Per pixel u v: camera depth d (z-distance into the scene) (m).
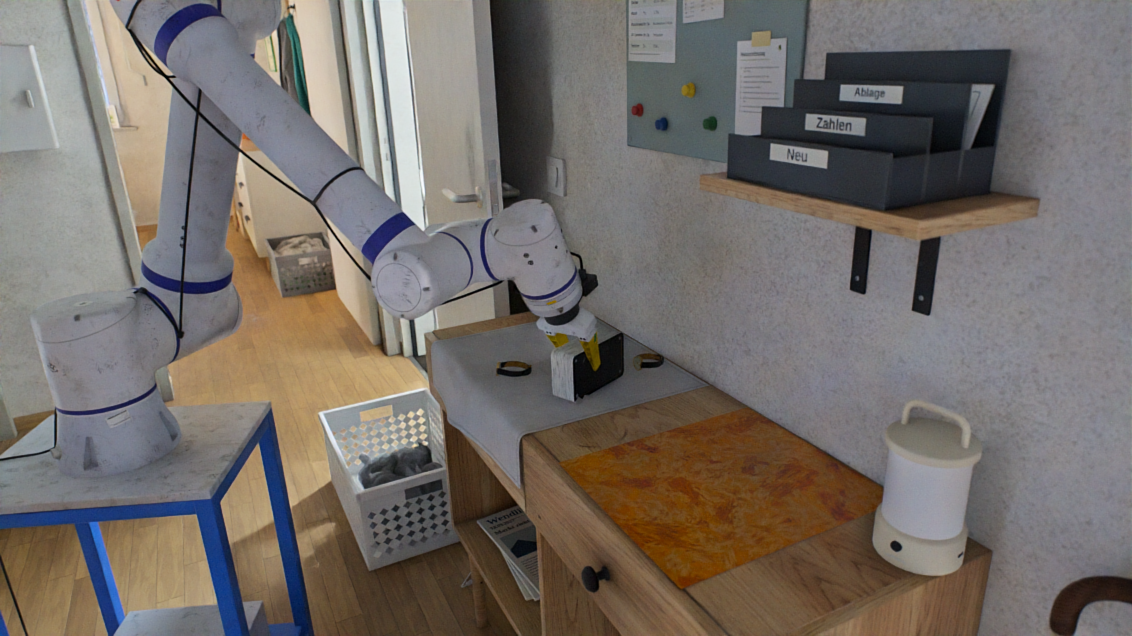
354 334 3.944
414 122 3.446
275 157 1.058
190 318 1.406
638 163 1.437
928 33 0.842
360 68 3.207
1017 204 0.745
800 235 1.081
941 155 0.740
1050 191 0.753
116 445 1.290
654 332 1.498
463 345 1.567
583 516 1.019
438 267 1.034
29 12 2.661
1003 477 0.859
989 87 0.761
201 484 1.253
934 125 0.773
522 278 1.140
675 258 1.382
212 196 1.324
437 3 1.922
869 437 1.032
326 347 3.779
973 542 0.902
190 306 1.397
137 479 1.275
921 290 0.904
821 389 1.100
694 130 1.246
